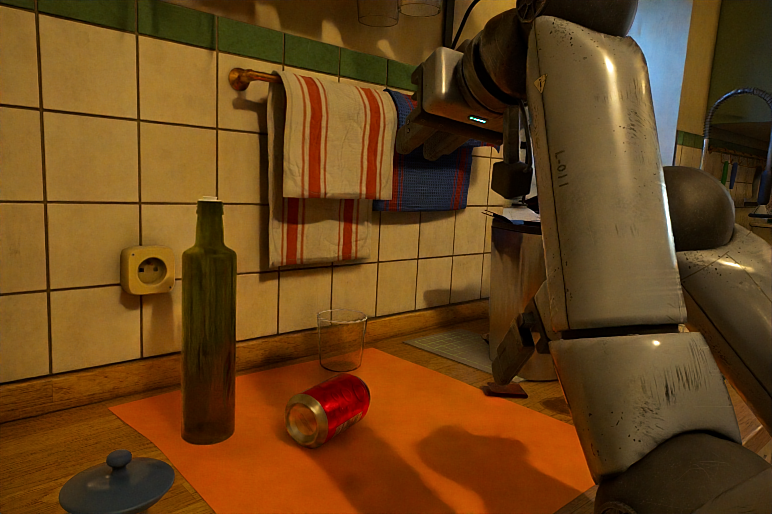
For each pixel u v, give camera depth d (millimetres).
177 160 795
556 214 330
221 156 838
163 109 772
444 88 439
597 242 310
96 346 754
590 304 308
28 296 694
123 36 726
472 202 1256
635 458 274
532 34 354
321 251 940
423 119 472
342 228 971
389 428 717
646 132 322
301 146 825
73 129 702
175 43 772
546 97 341
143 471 451
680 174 374
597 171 315
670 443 279
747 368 358
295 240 910
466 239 1259
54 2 672
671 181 373
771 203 1872
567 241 322
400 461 635
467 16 1097
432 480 598
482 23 1210
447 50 449
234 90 838
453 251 1235
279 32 876
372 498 559
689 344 290
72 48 690
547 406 817
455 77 446
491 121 470
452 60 449
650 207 311
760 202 1883
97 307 748
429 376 915
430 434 706
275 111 848
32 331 702
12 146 663
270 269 922
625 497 268
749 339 352
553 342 327
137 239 771
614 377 288
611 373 289
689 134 2046
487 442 693
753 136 2515
